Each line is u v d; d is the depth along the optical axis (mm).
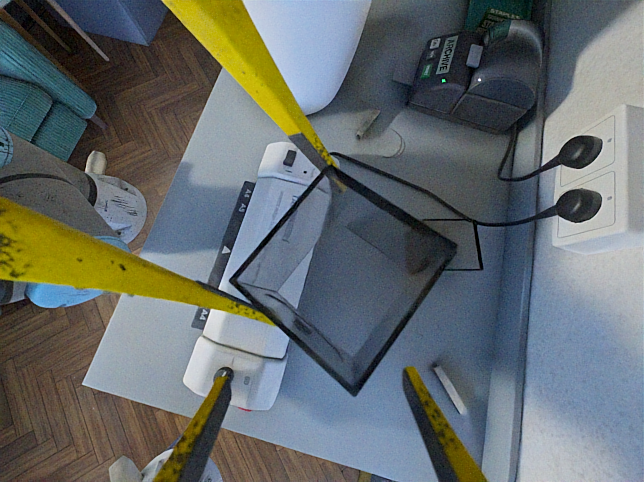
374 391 386
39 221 69
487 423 375
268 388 321
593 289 294
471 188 467
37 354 1213
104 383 383
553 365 317
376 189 463
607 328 270
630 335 249
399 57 533
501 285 422
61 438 1135
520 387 345
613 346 261
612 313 269
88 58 1614
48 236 70
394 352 400
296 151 383
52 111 1185
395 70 492
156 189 1416
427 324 410
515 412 338
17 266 67
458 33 452
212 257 430
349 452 368
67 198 272
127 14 1456
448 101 449
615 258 280
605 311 276
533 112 458
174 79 1587
